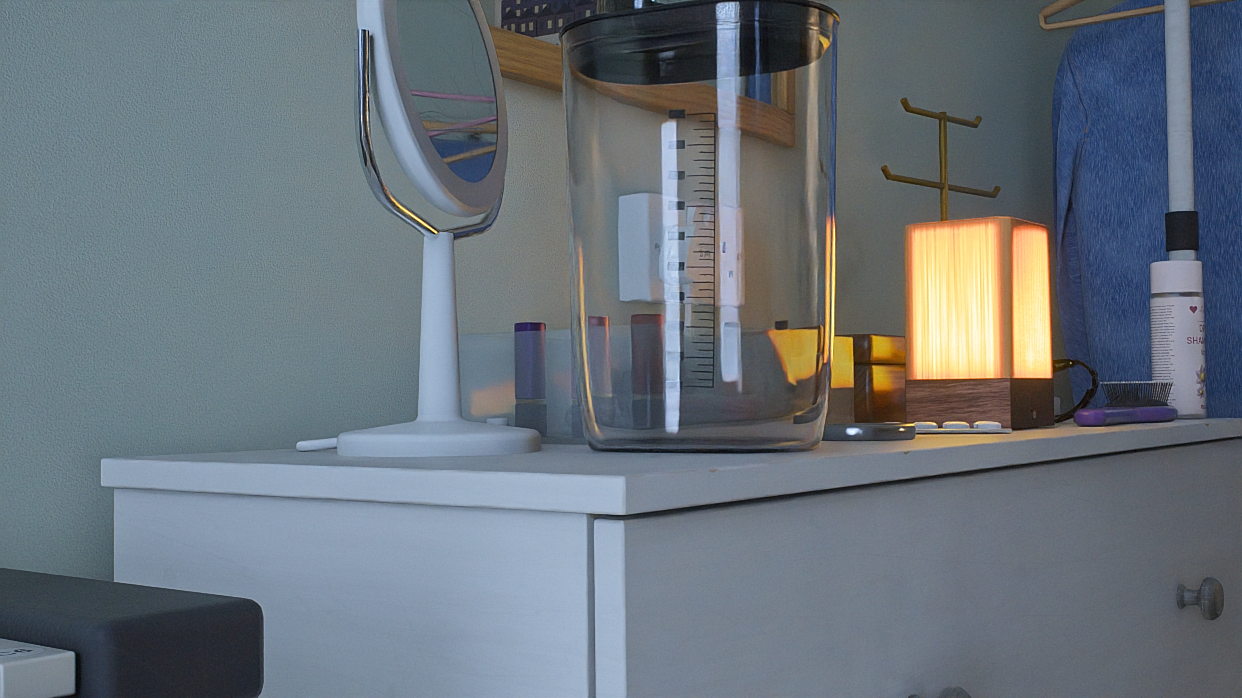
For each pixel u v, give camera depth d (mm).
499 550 573
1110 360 1773
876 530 707
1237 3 1704
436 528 594
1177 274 1316
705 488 569
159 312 779
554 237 1058
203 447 800
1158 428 1072
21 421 713
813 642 653
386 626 611
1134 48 1786
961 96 1679
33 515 717
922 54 1593
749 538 610
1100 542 981
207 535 687
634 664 541
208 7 811
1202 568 1189
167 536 707
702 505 604
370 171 685
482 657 577
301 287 861
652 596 551
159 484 698
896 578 724
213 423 806
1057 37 1951
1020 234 1051
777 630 627
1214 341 1744
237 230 824
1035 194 1867
